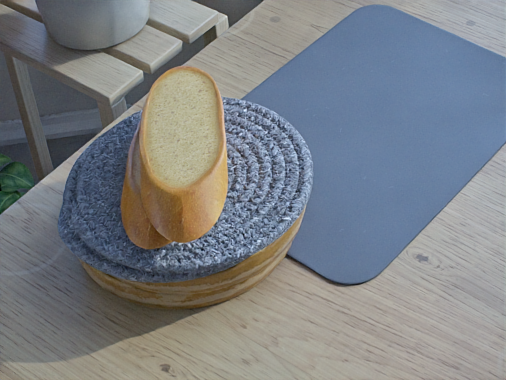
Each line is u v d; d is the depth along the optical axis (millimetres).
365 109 884
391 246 775
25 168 1101
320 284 756
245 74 930
